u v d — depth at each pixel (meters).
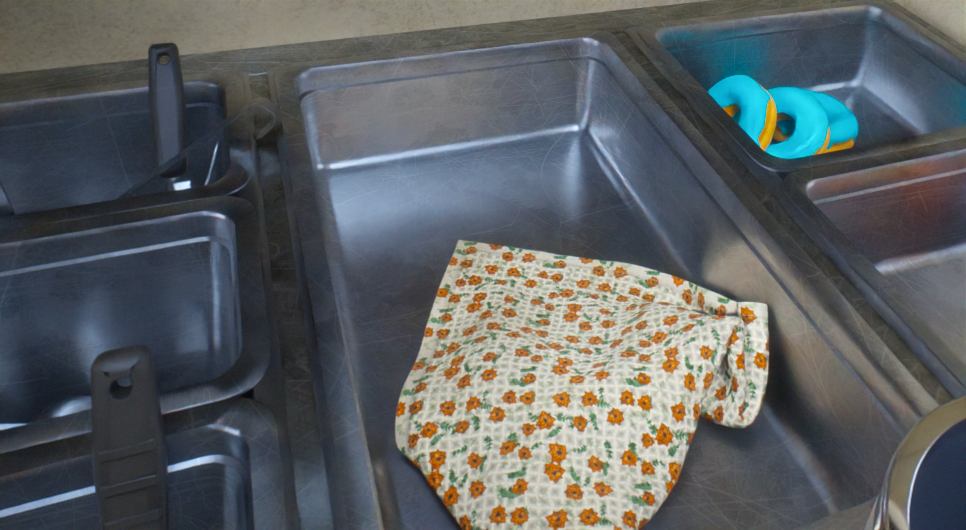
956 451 0.235
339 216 0.747
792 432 0.586
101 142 0.718
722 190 0.670
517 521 0.489
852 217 0.712
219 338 0.620
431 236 0.734
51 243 0.556
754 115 0.813
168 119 0.700
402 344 0.629
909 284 0.732
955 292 0.728
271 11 0.823
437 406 0.562
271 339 0.501
